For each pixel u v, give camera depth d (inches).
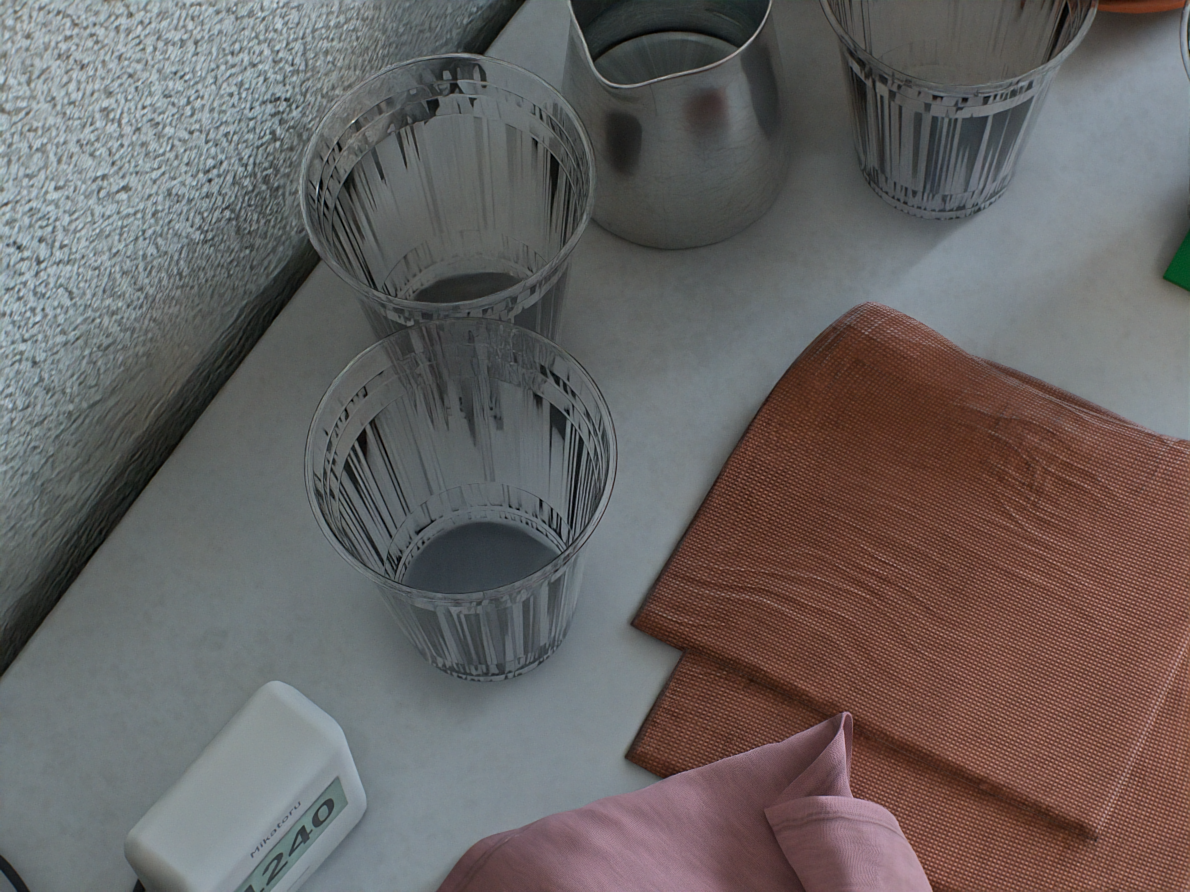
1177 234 42.61
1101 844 38.65
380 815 39.45
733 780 38.96
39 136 35.02
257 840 36.28
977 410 41.02
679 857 38.54
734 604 40.33
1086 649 39.76
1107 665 39.63
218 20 37.59
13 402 38.02
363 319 42.63
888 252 42.69
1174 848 38.65
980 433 40.98
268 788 36.29
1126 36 44.09
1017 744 39.23
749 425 41.40
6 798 39.77
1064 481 40.77
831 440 41.28
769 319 42.32
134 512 41.50
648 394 41.91
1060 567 40.31
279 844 36.95
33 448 39.24
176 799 36.28
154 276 39.85
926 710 39.51
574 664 40.24
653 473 41.39
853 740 39.45
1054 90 43.73
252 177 40.99
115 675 40.47
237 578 41.00
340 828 38.65
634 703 39.96
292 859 37.73
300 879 38.57
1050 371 41.77
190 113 38.27
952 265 42.55
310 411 42.04
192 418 43.45
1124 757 39.04
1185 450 41.00
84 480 41.20
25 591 41.31
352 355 42.39
